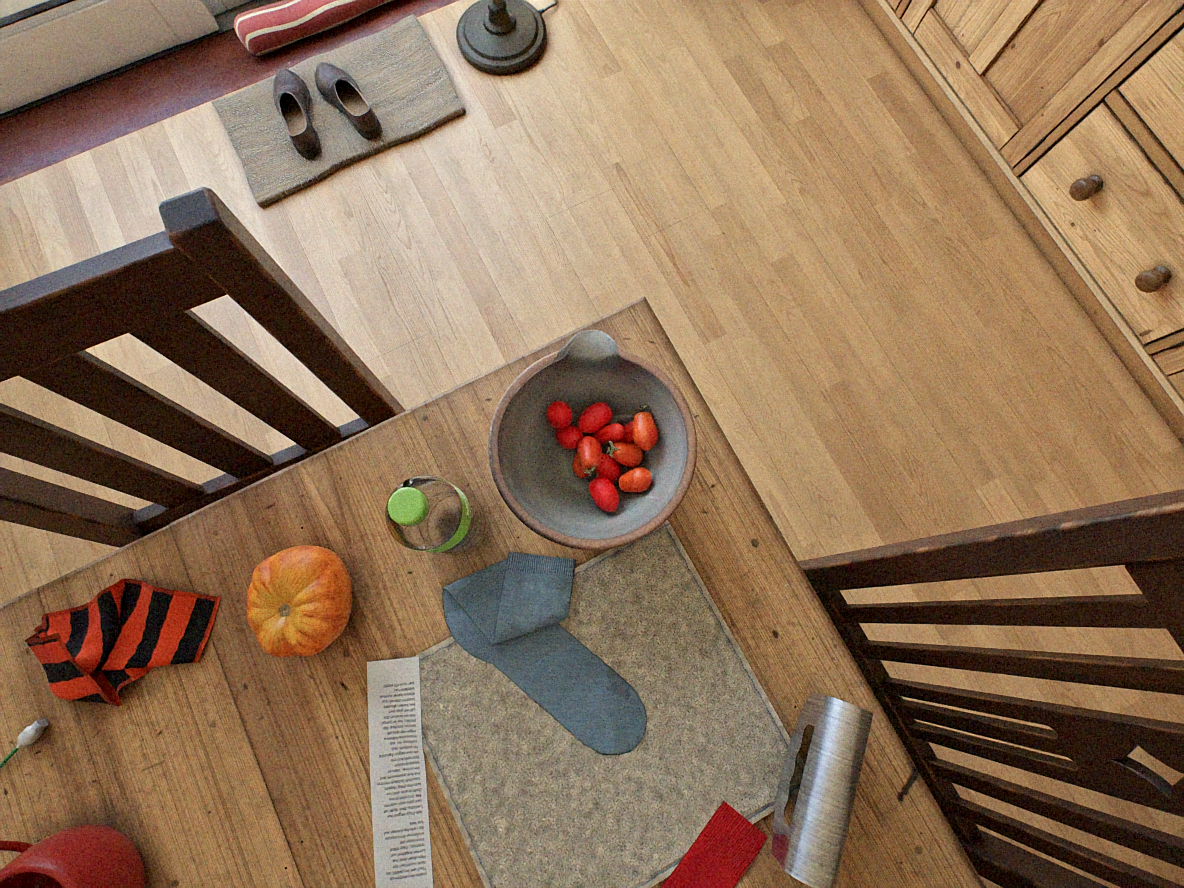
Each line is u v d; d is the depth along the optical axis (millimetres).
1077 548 435
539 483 635
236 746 609
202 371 619
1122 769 496
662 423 620
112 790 599
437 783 605
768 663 633
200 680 622
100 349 1489
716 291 1545
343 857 590
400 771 606
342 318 1515
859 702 626
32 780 600
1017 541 480
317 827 595
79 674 589
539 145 1627
